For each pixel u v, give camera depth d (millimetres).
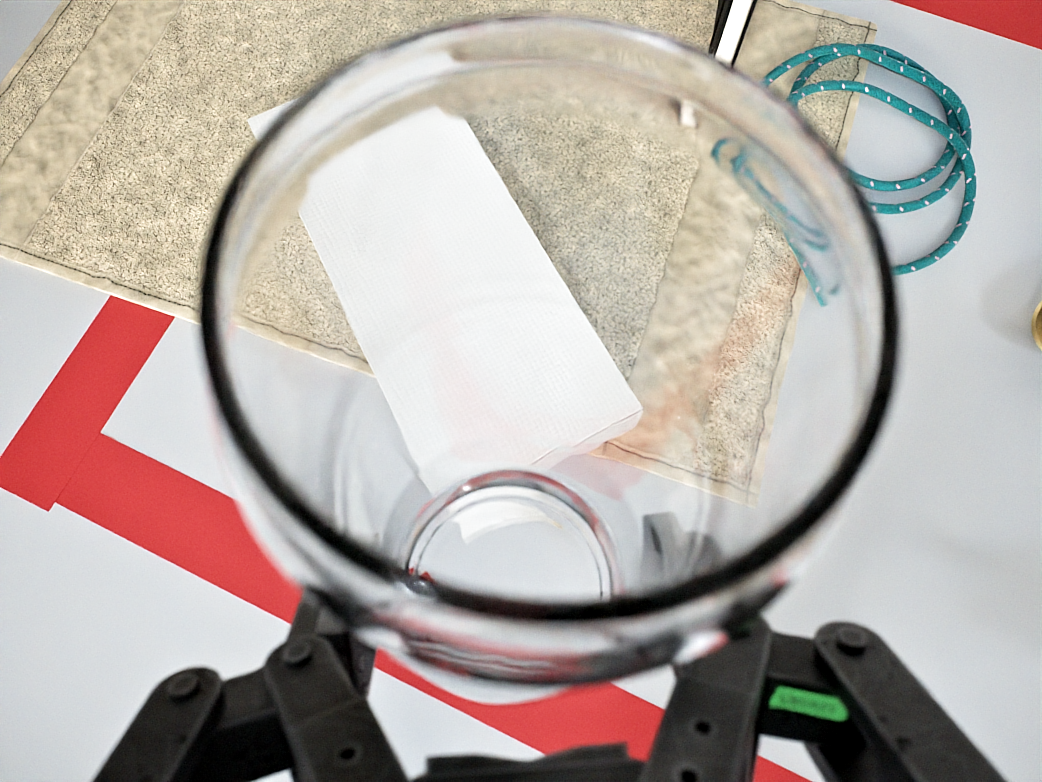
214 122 434
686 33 450
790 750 328
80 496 368
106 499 368
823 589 350
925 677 337
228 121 434
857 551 355
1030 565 352
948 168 422
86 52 452
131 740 119
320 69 445
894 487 365
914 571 352
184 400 384
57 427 380
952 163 423
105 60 450
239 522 363
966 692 334
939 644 341
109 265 405
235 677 138
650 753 106
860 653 128
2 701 339
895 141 429
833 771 130
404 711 335
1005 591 348
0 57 457
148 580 355
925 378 382
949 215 413
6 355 393
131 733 120
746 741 109
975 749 109
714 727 109
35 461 374
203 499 367
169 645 346
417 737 332
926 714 116
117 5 464
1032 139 428
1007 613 345
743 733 108
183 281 401
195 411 382
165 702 126
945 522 359
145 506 366
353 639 145
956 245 407
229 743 128
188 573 356
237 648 345
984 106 436
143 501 367
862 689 121
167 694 128
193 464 373
